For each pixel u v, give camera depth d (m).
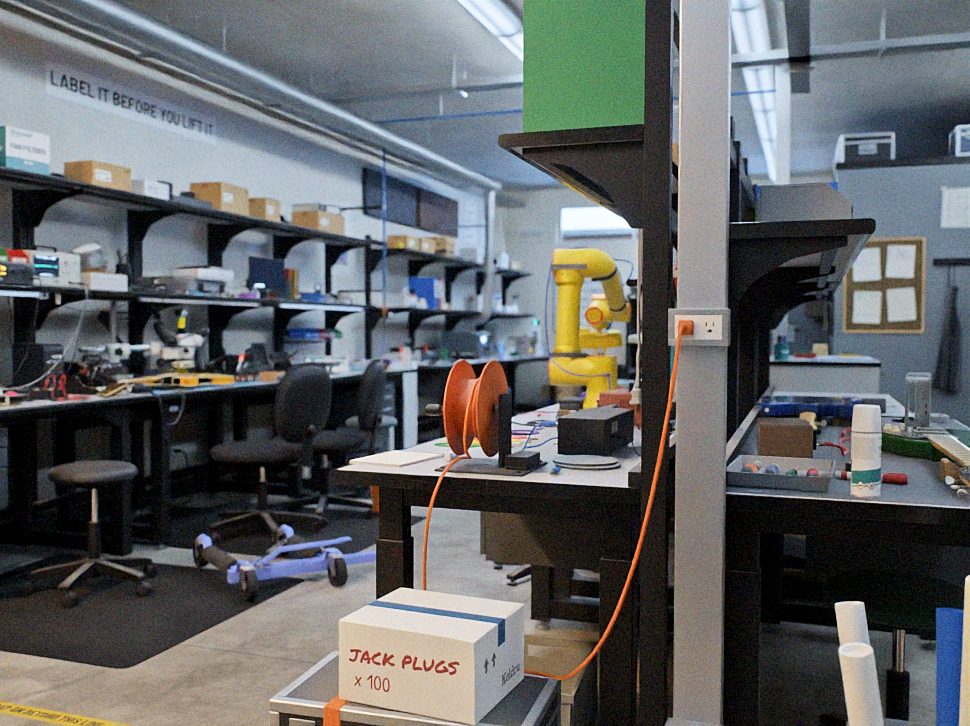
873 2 5.074
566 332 3.585
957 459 1.892
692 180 1.720
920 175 7.237
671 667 2.984
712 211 1.709
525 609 3.596
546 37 1.943
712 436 1.721
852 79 6.636
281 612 3.547
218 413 5.916
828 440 2.613
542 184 11.513
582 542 2.756
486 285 9.649
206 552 4.031
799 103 7.345
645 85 1.805
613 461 2.095
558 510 2.004
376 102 7.360
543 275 12.021
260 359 6.318
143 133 5.571
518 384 12.179
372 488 5.451
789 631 3.344
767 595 3.329
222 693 2.760
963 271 7.154
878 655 3.101
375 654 1.686
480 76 6.590
